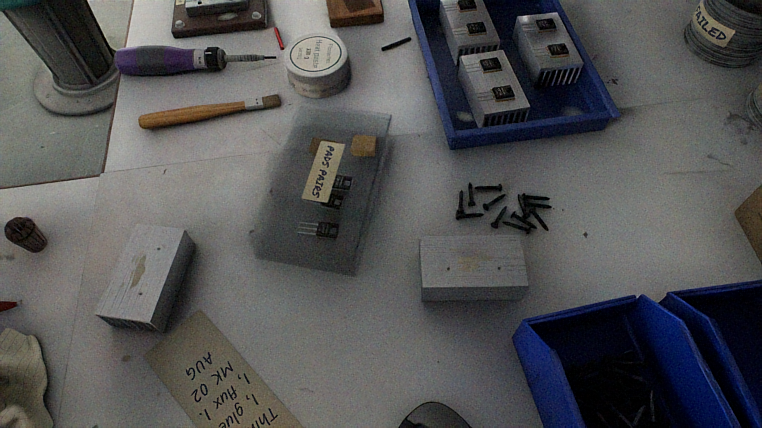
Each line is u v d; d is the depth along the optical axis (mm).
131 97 607
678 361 382
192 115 572
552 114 572
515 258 451
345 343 445
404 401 419
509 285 438
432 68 577
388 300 465
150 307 435
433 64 581
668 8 670
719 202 511
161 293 443
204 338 449
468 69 570
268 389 425
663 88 595
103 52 1721
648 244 488
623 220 503
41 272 488
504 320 453
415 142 560
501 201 518
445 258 452
